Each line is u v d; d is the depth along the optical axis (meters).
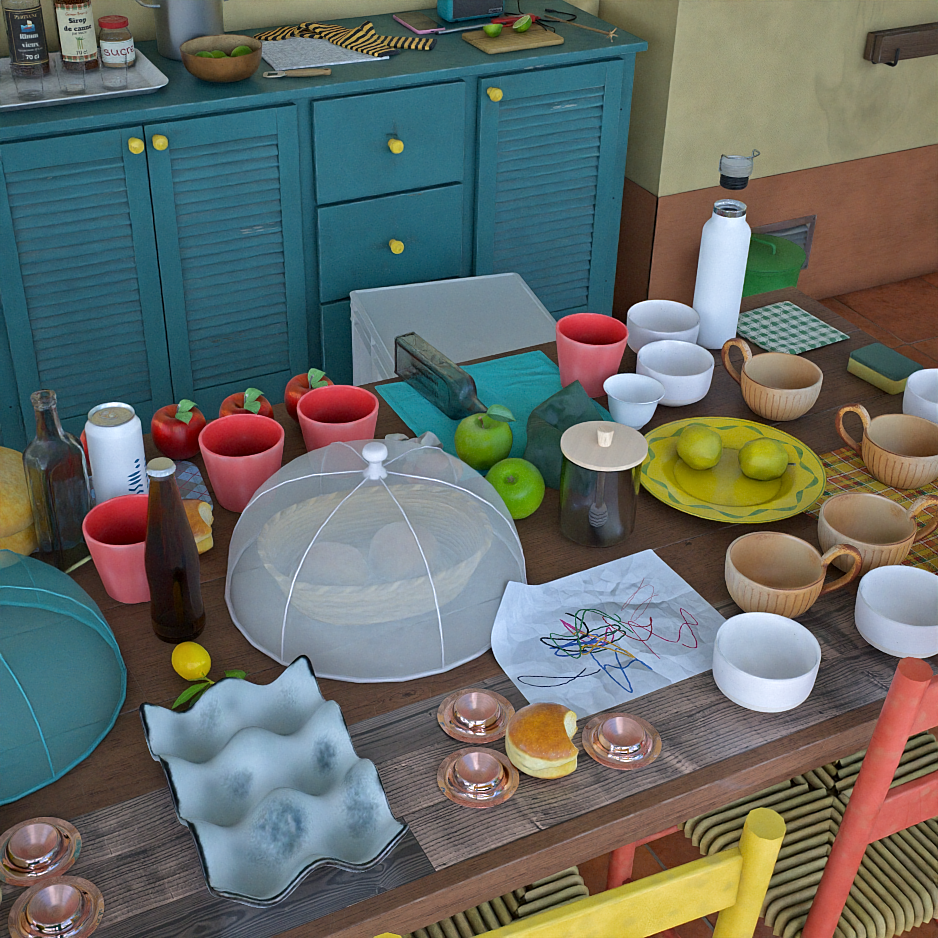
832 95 3.675
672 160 3.536
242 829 1.300
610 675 1.532
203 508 1.727
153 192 2.832
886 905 1.647
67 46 2.855
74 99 2.735
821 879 1.537
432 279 3.264
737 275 2.109
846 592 1.668
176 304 2.984
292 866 1.267
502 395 2.045
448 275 3.280
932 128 3.909
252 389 1.900
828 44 3.581
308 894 1.273
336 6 3.282
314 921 1.249
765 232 3.806
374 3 3.322
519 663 1.546
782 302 2.314
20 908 1.252
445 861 1.309
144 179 2.809
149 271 2.916
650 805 1.375
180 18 2.934
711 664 1.552
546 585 1.663
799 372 2.039
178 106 2.757
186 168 2.842
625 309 3.839
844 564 1.674
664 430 1.935
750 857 1.168
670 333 2.084
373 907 1.263
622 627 1.603
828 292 4.047
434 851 1.318
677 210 3.622
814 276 3.986
